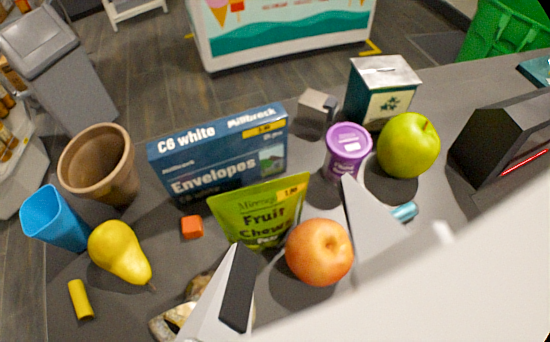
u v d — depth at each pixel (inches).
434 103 20.12
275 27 68.90
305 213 15.72
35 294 46.59
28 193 56.94
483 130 14.04
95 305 13.13
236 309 2.94
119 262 12.57
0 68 62.53
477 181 15.58
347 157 13.90
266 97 72.71
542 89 14.80
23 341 41.44
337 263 11.58
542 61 23.36
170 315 11.98
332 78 76.17
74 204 16.50
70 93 55.57
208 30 63.64
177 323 11.82
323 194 16.31
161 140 12.77
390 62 16.04
